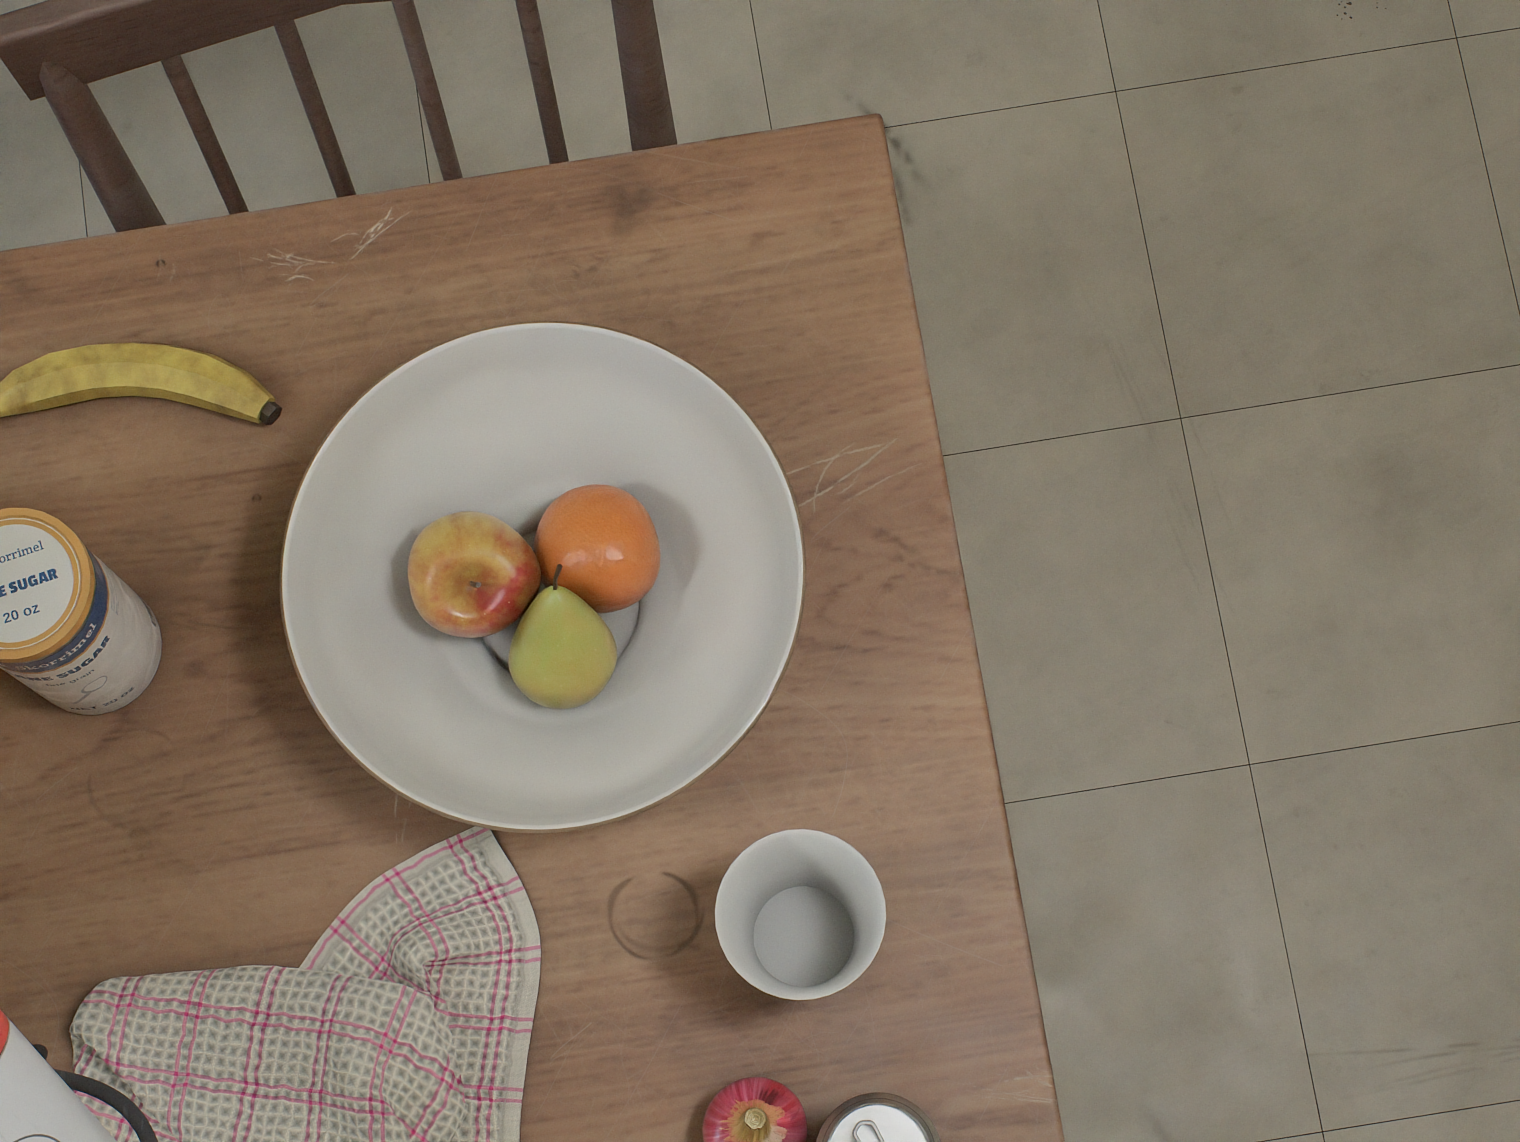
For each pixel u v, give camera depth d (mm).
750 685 1581
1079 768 2385
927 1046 1595
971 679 1642
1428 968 2339
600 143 2525
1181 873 2363
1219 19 2536
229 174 1855
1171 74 2525
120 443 1689
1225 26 2534
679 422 1626
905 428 1678
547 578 1602
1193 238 2489
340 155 1860
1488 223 2485
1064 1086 2326
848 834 1623
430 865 1623
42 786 1643
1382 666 2398
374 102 2540
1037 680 2403
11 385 1670
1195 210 2495
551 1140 1589
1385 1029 2329
